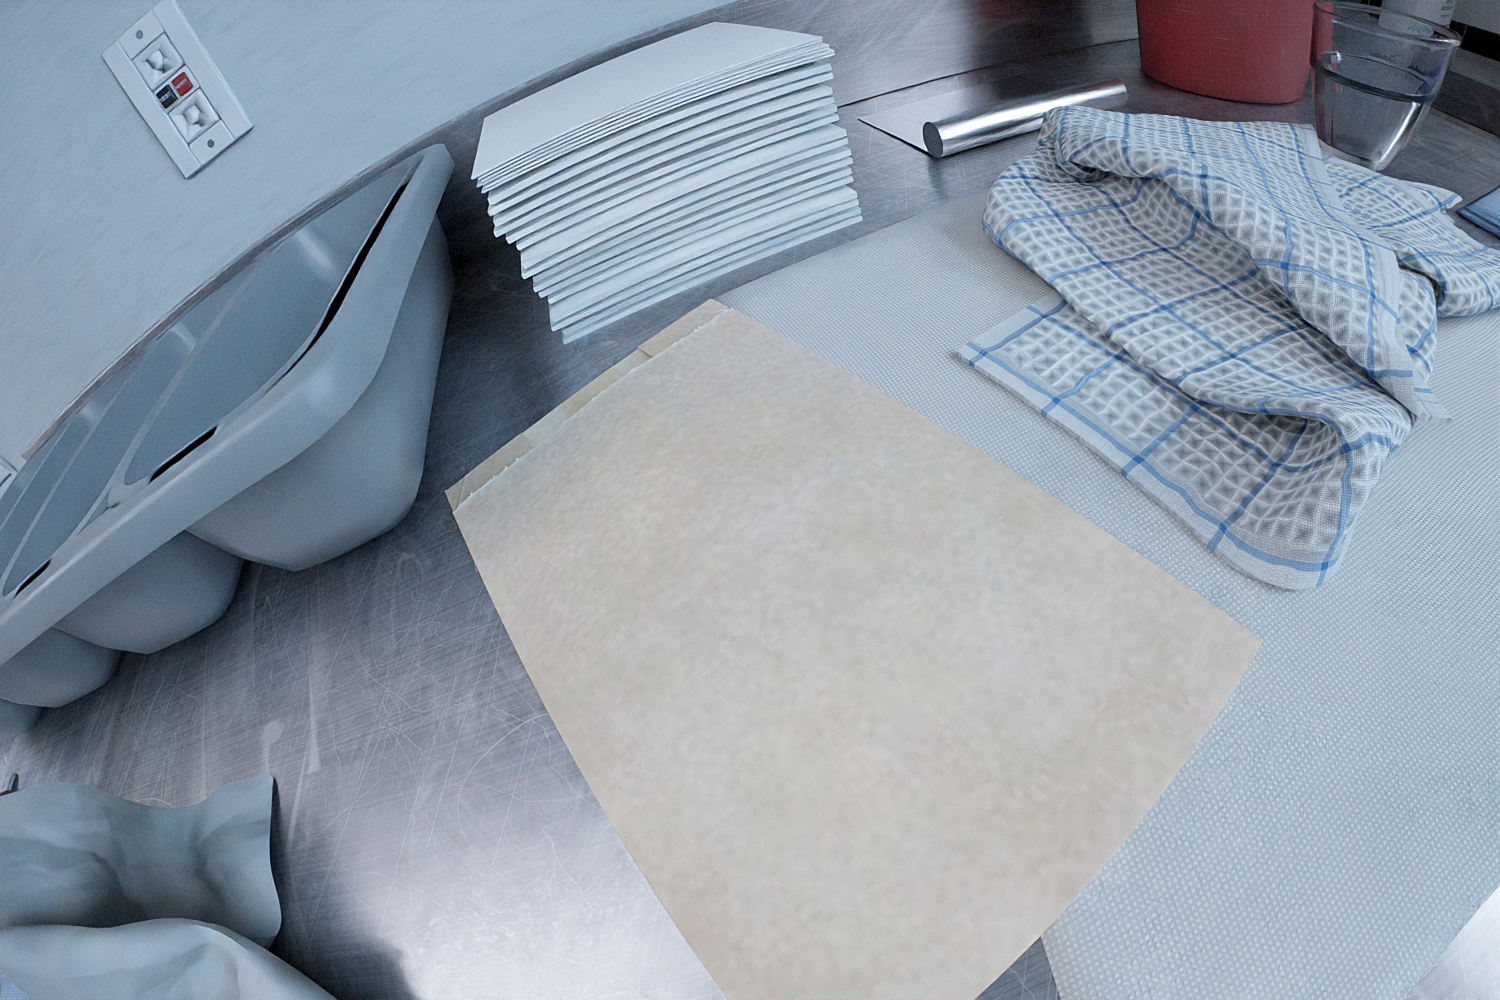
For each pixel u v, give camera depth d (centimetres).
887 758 13.1
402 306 24.2
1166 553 14.1
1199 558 13.6
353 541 21.6
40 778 21.4
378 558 23.3
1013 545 15.4
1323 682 10.5
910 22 37.5
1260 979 7.4
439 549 22.4
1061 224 22.1
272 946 13.3
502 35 33.2
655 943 11.9
